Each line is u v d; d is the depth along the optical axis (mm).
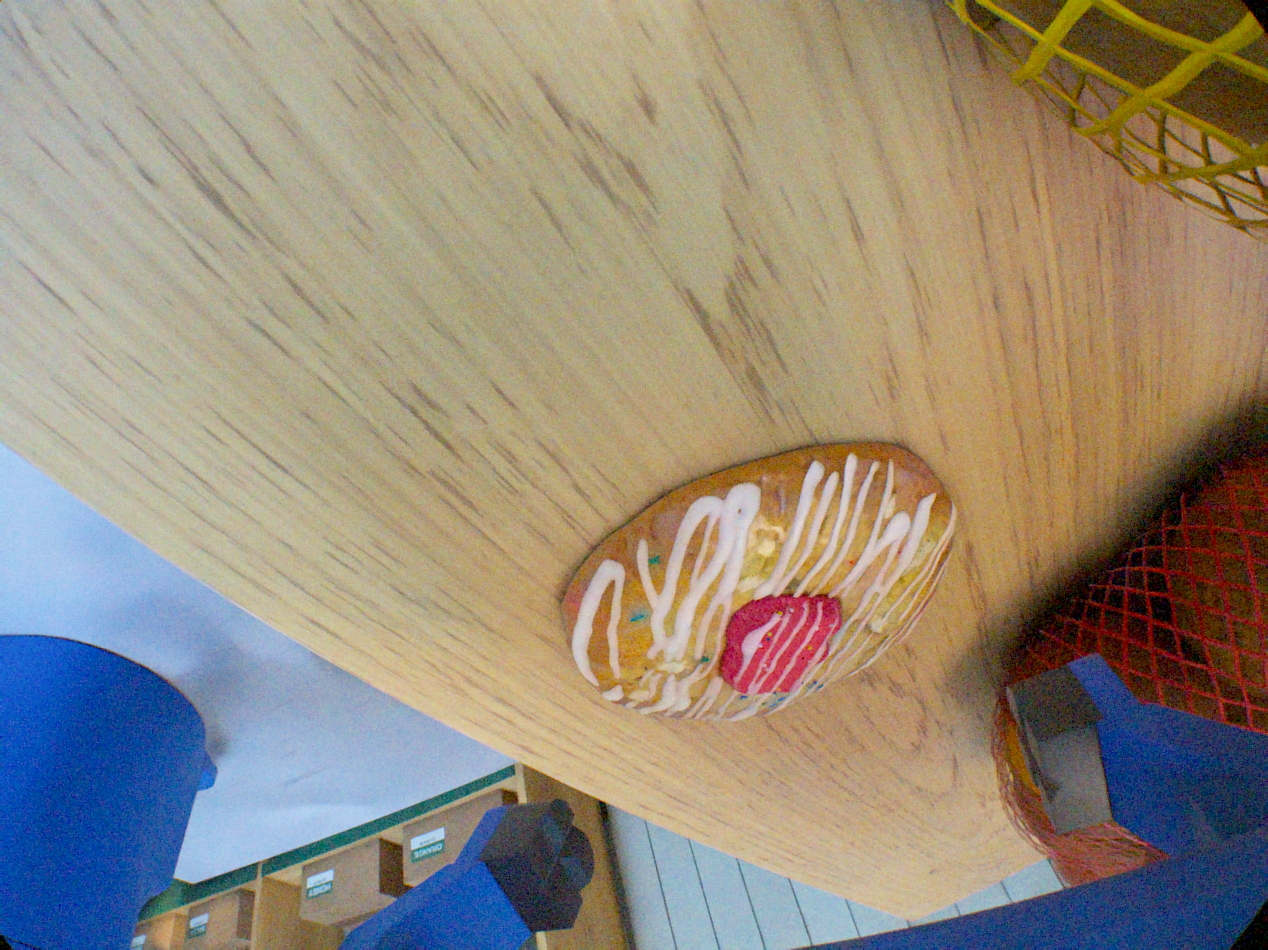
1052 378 141
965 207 110
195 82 76
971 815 352
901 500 139
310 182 88
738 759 224
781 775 242
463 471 125
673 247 106
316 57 78
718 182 100
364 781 404
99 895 231
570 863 109
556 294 107
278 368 105
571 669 171
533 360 114
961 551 174
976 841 402
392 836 1555
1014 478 160
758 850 296
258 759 370
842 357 126
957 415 142
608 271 106
